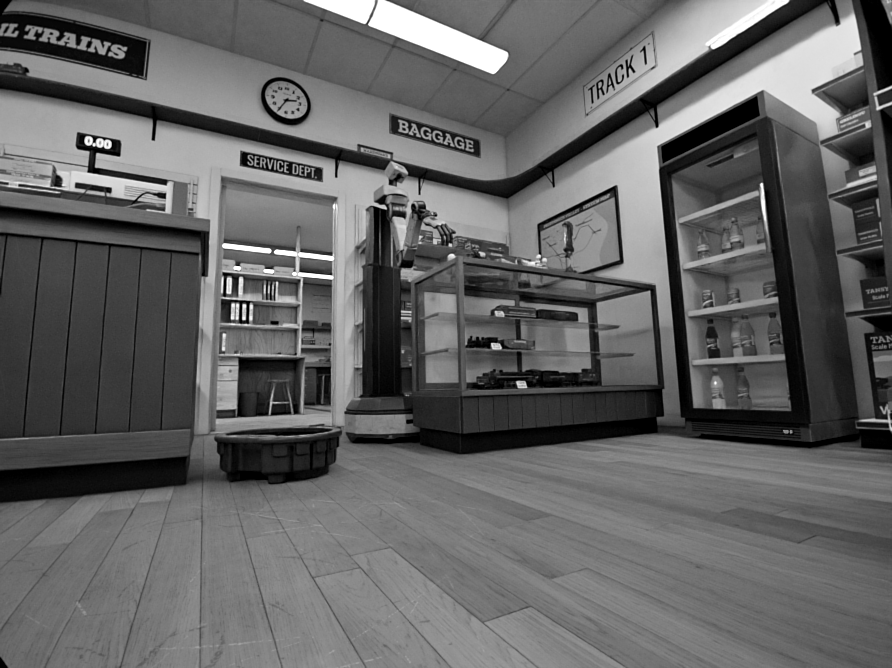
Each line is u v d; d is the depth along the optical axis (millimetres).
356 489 1377
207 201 3474
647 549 825
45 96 3023
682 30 3182
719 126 2333
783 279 2043
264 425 4010
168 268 1503
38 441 1273
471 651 519
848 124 2083
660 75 3331
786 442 2173
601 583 689
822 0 2384
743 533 895
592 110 3922
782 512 1030
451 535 930
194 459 2048
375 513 1107
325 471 1644
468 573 737
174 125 3419
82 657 506
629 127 3568
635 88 3529
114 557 830
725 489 1264
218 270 3580
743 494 1203
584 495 1241
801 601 611
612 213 3679
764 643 515
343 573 748
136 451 1388
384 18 3314
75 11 3162
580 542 872
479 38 3627
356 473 1641
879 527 896
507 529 963
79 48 3152
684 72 2991
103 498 1306
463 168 4757
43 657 497
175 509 1172
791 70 2556
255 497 1294
